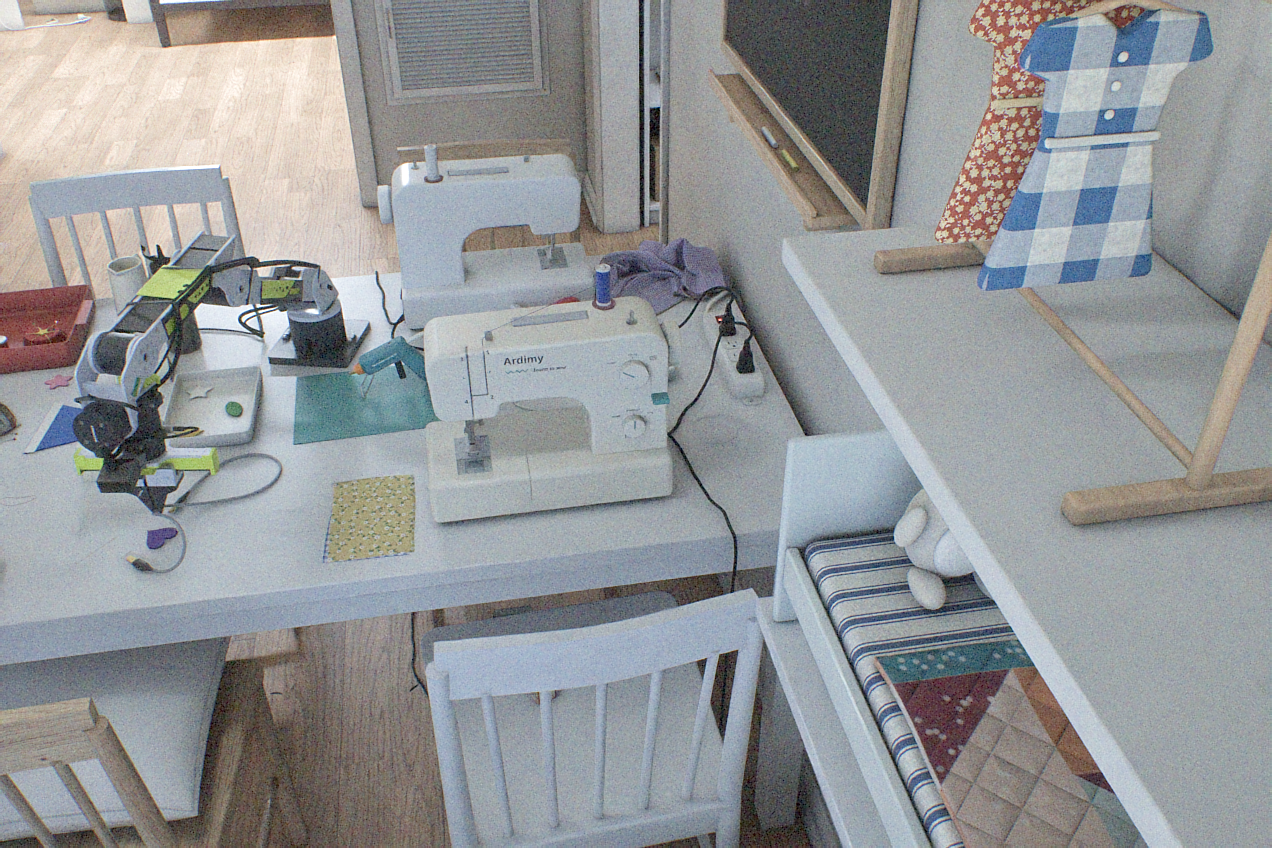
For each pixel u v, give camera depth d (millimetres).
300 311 1967
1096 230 721
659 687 1357
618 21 3673
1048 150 683
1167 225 879
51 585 1537
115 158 4719
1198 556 602
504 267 2117
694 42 2384
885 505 1053
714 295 2183
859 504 1047
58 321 2118
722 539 1614
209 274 1585
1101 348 775
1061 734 859
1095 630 559
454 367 1511
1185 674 535
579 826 1551
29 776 1506
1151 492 625
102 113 5159
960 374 750
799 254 894
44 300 2138
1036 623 564
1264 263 551
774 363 2037
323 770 2184
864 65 1409
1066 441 688
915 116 1321
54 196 2328
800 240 914
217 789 1606
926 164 1305
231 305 1684
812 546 1046
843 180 1528
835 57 1507
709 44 2258
